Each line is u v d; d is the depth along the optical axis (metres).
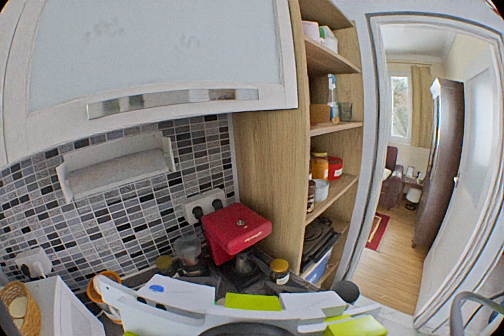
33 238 0.250
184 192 0.632
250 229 0.524
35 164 0.262
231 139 0.721
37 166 0.269
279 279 0.544
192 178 0.643
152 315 0.060
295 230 0.581
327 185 0.661
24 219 0.228
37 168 0.269
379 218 2.136
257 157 0.641
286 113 0.494
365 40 0.661
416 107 2.026
